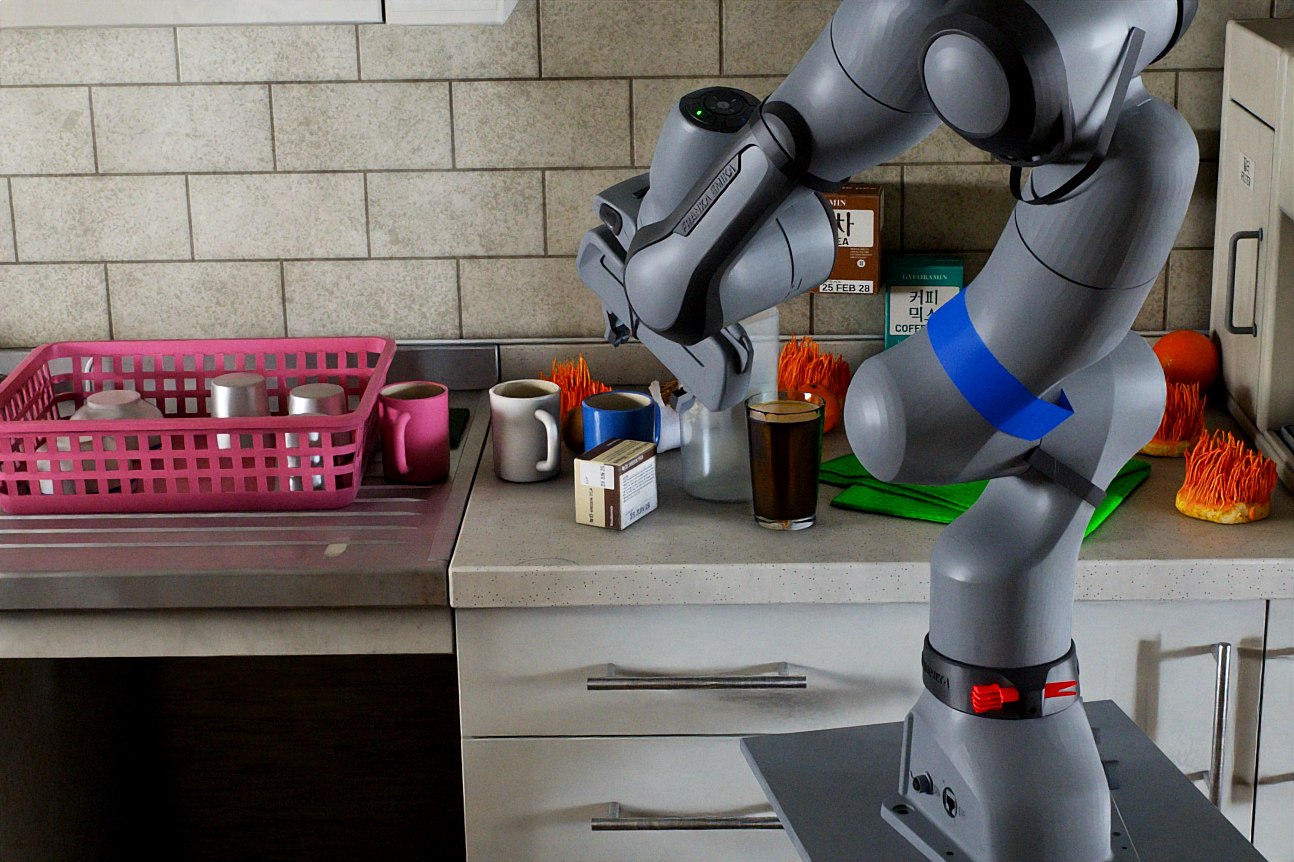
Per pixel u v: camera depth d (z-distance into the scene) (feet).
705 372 6.479
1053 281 5.138
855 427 5.554
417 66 8.302
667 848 7.188
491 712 7.059
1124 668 6.989
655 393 7.776
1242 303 7.904
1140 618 6.940
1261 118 7.614
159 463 7.807
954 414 5.433
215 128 8.378
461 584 6.820
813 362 8.193
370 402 7.350
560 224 8.466
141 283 8.553
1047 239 5.087
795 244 5.948
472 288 8.542
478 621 6.971
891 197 8.420
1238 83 7.927
